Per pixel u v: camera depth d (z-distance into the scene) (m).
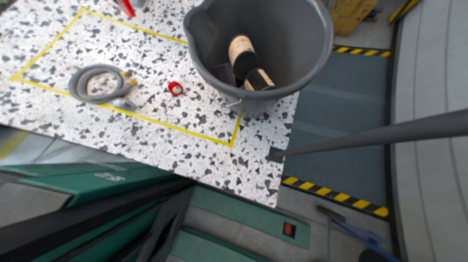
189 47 0.243
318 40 0.265
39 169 0.453
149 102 0.490
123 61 0.544
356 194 1.065
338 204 1.046
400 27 1.434
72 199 0.362
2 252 0.241
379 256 0.688
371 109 1.266
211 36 0.320
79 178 0.444
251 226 0.939
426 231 0.858
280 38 0.355
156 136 0.451
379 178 1.095
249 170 0.410
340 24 1.434
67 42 0.568
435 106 0.975
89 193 0.388
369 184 1.084
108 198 0.424
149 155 0.433
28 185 0.368
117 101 0.442
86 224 0.330
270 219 0.947
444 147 0.881
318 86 1.355
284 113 0.464
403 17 1.451
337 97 1.313
